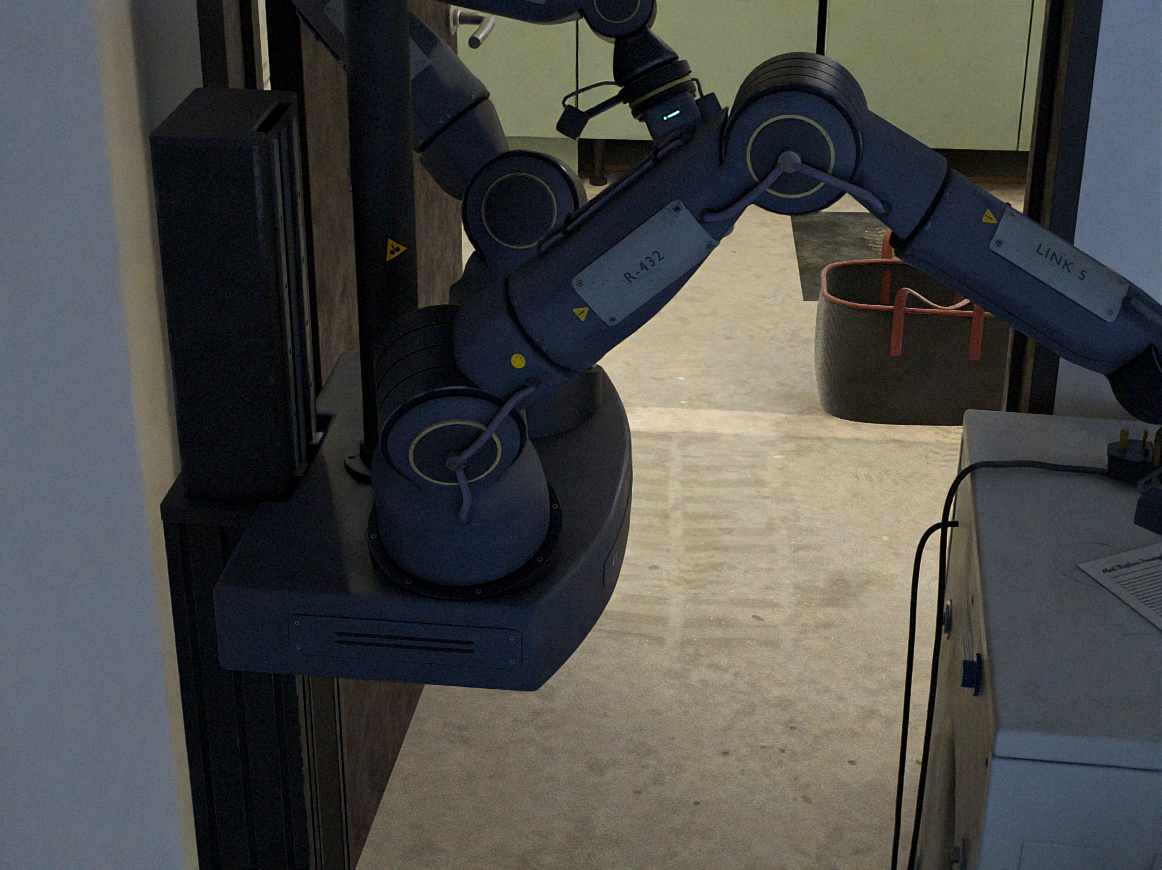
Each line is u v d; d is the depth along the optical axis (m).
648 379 4.232
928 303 3.846
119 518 0.348
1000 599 1.833
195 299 1.665
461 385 1.457
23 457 0.298
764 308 4.570
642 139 5.150
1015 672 1.729
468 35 5.059
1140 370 1.388
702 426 4.038
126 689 0.356
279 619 1.599
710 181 1.363
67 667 0.322
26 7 0.292
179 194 1.624
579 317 1.427
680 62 1.834
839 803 2.945
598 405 1.880
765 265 4.800
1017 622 1.799
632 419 4.064
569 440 1.825
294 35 2.236
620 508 1.729
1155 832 1.680
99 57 1.948
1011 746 1.658
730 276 4.738
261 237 1.634
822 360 4.047
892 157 1.350
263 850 1.903
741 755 3.050
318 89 2.322
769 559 3.571
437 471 1.493
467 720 3.128
